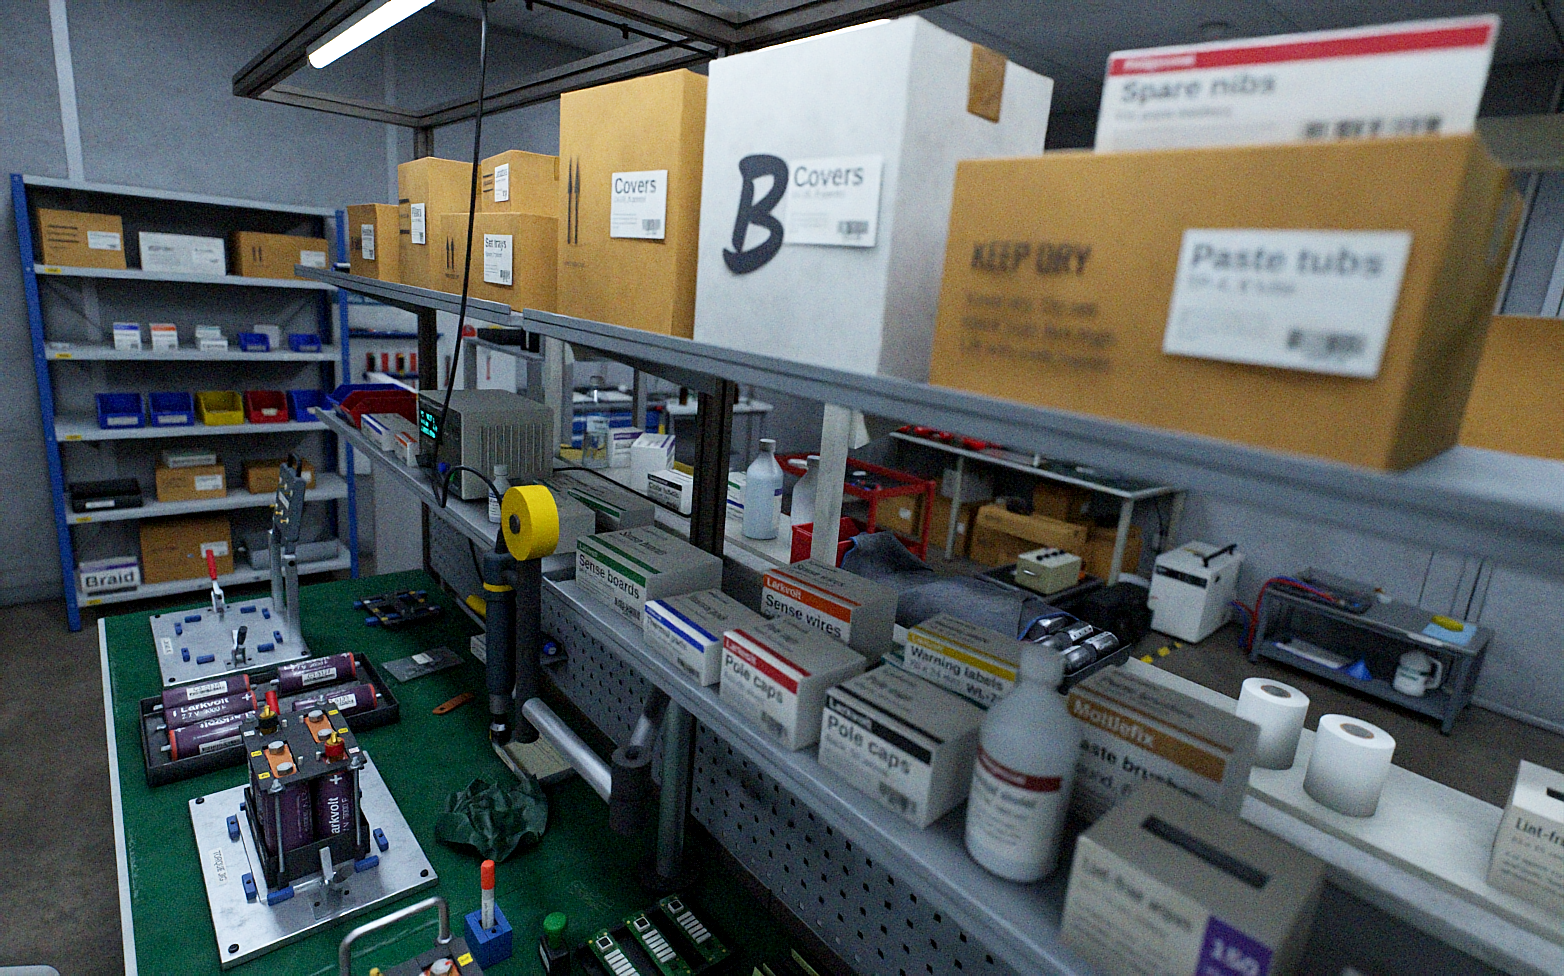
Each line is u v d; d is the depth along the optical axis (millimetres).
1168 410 457
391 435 1757
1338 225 391
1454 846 798
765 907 1227
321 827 1200
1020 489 5871
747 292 723
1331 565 4422
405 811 1367
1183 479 409
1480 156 370
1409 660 3837
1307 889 510
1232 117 451
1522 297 3741
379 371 4467
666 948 1106
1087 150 882
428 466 1531
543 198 1179
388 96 4231
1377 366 385
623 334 817
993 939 565
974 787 633
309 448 4374
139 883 1169
